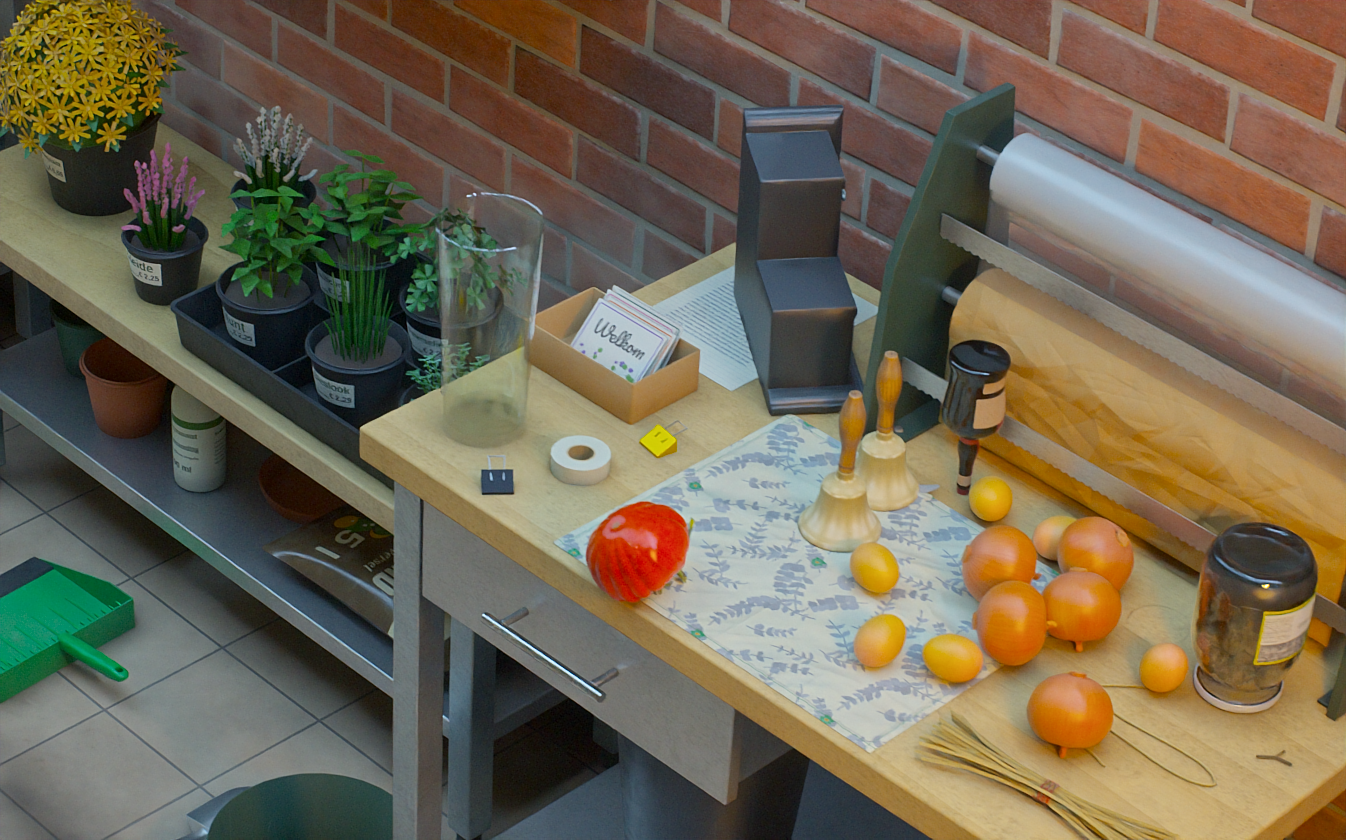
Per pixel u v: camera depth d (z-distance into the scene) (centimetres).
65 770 417.2
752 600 315.4
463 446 333.9
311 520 428.5
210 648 439.4
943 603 316.5
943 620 314.3
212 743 423.4
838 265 343.8
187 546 429.0
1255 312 306.5
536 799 418.1
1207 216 326.2
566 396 342.2
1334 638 314.9
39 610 443.3
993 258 326.4
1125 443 319.9
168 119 456.2
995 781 295.4
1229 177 322.0
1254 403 308.3
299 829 404.5
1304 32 308.0
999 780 294.0
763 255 343.7
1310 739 302.1
